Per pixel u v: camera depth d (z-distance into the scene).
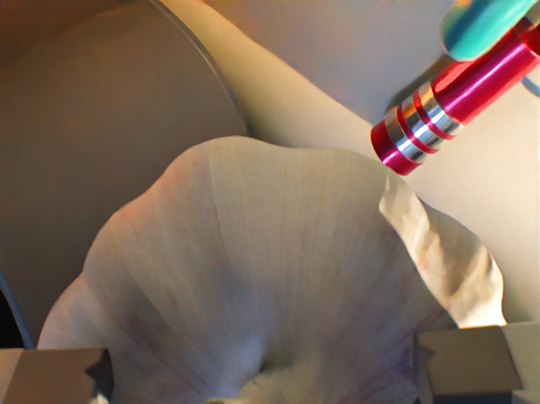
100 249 0.143
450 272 0.139
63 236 0.269
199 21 0.341
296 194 0.137
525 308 0.326
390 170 0.146
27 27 0.299
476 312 0.138
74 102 0.288
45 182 0.270
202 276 0.134
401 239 0.136
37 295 0.259
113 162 0.288
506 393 0.114
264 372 0.132
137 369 0.136
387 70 0.319
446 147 0.319
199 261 0.134
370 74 0.322
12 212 0.260
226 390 0.132
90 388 0.121
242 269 0.132
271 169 0.140
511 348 0.122
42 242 0.264
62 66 0.293
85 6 0.316
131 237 0.140
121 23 0.317
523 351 0.121
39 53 0.293
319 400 0.129
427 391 0.119
